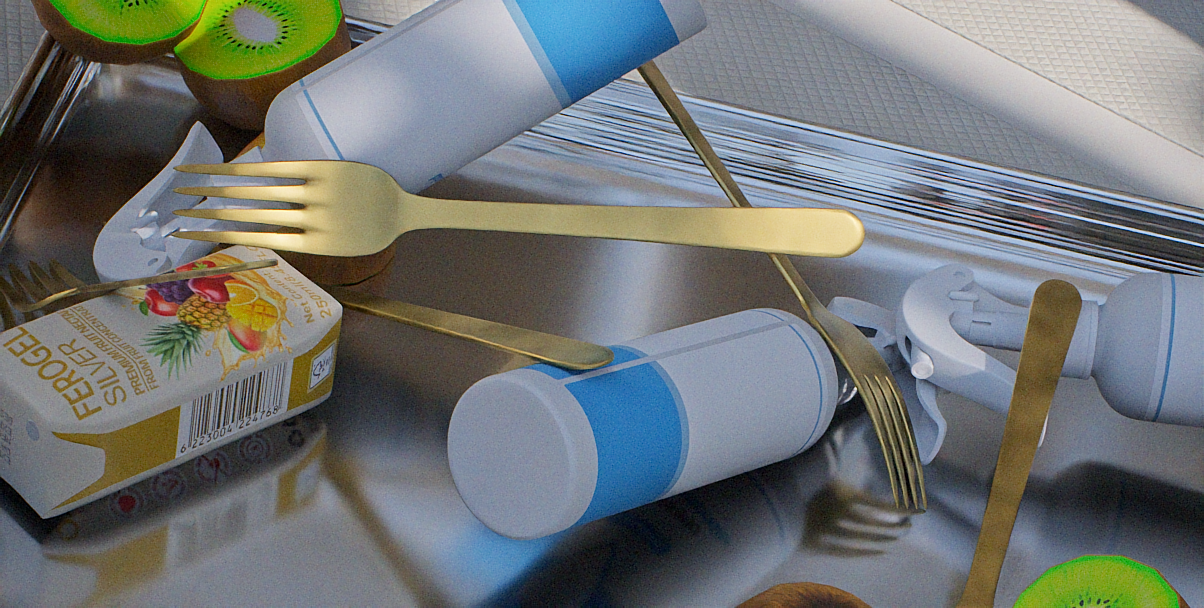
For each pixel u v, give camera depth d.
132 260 0.908
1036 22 1.166
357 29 1.023
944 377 0.930
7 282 0.913
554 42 0.897
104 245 0.920
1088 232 1.040
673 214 0.920
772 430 0.884
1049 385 0.911
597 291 0.975
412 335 0.939
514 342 0.846
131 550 0.840
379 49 0.902
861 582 0.891
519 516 0.829
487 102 0.900
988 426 0.961
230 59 0.982
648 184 1.028
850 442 0.941
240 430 0.869
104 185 0.966
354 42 1.027
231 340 0.854
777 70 1.102
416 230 0.981
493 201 1.002
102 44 0.960
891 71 1.117
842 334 0.923
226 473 0.872
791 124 1.030
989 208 1.039
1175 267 1.044
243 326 0.858
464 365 0.932
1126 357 0.927
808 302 0.927
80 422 0.821
